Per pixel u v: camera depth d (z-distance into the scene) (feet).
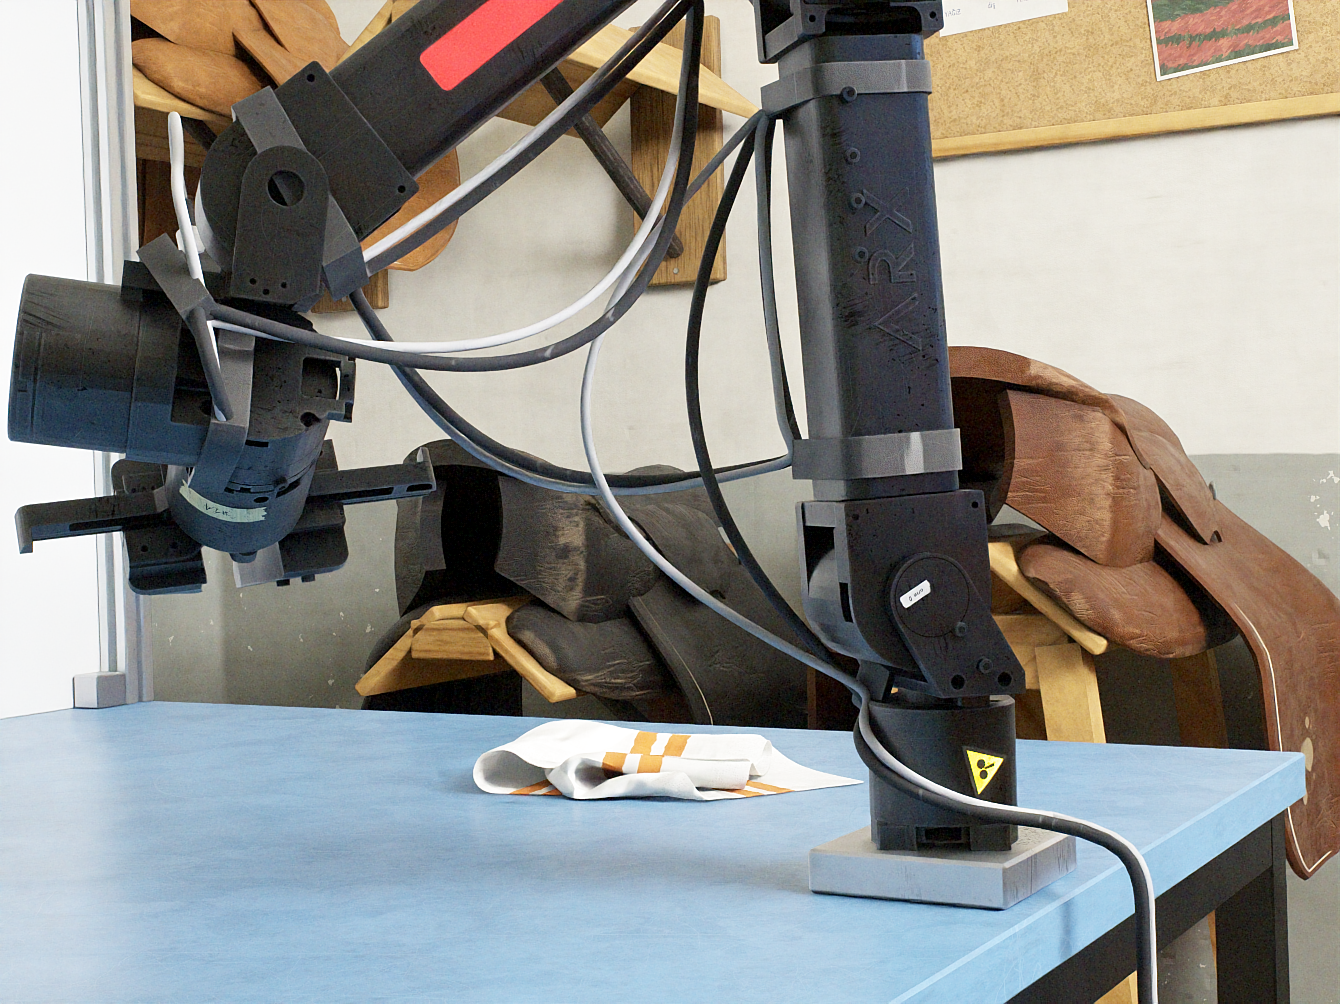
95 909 2.677
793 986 2.167
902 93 2.571
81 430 2.322
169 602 8.934
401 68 2.398
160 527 2.659
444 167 8.111
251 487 2.462
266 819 3.355
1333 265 6.770
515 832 3.160
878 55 2.562
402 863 2.931
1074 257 7.206
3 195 5.011
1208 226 6.971
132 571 2.642
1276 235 6.860
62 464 5.161
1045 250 7.258
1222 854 3.377
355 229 2.372
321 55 7.905
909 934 2.394
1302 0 6.748
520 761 3.770
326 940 2.452
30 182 5.087
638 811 3.323
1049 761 3.755
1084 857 2.833
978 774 2.593
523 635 6.405
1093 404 5.508
